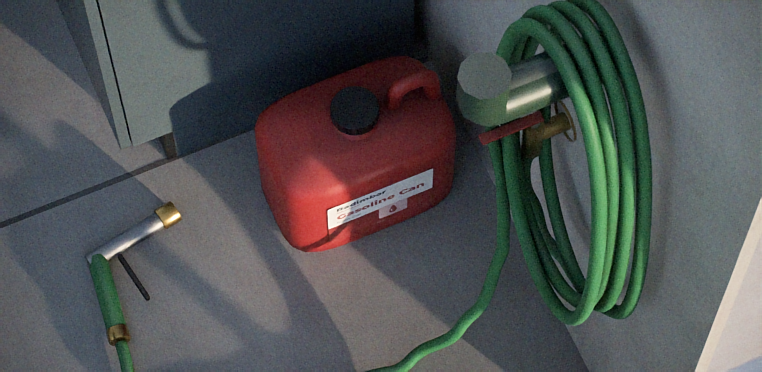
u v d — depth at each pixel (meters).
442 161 3.337
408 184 3.341
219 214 3.483
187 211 3.485
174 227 3.474
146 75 3.250
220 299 3.422
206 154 3.527
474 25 3.226
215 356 3.382
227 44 3.272
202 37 3.221
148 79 3.264
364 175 3.269
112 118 3.332
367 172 3.270
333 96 3.305
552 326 3.400
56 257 3.453
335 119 3.248
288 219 3.351
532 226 3.020
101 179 3.510
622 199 2.549
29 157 3.527
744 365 1.532
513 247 3.456
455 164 3.518
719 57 2.274
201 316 3.410
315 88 3.326
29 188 3.503
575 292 2.929
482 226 3.472
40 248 3.459
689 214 2.578
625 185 2.524
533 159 3.194
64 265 3.447
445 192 3.460
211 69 3.319
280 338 3.394
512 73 2.452
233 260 3.449
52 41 3.616
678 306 2.768
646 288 2.878
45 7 3.643
